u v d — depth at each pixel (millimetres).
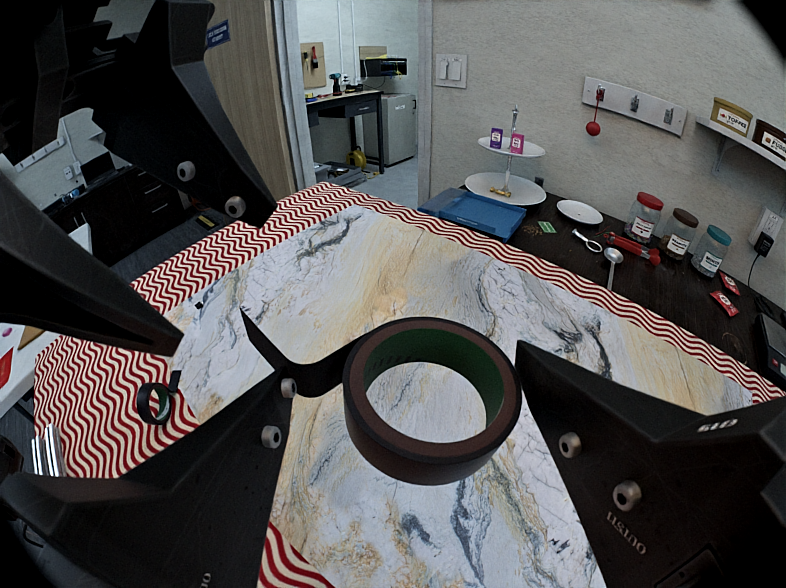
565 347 395
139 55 54
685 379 331
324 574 205
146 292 507
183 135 70
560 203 830
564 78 677
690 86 449
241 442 63
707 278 590
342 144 3158
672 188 639
